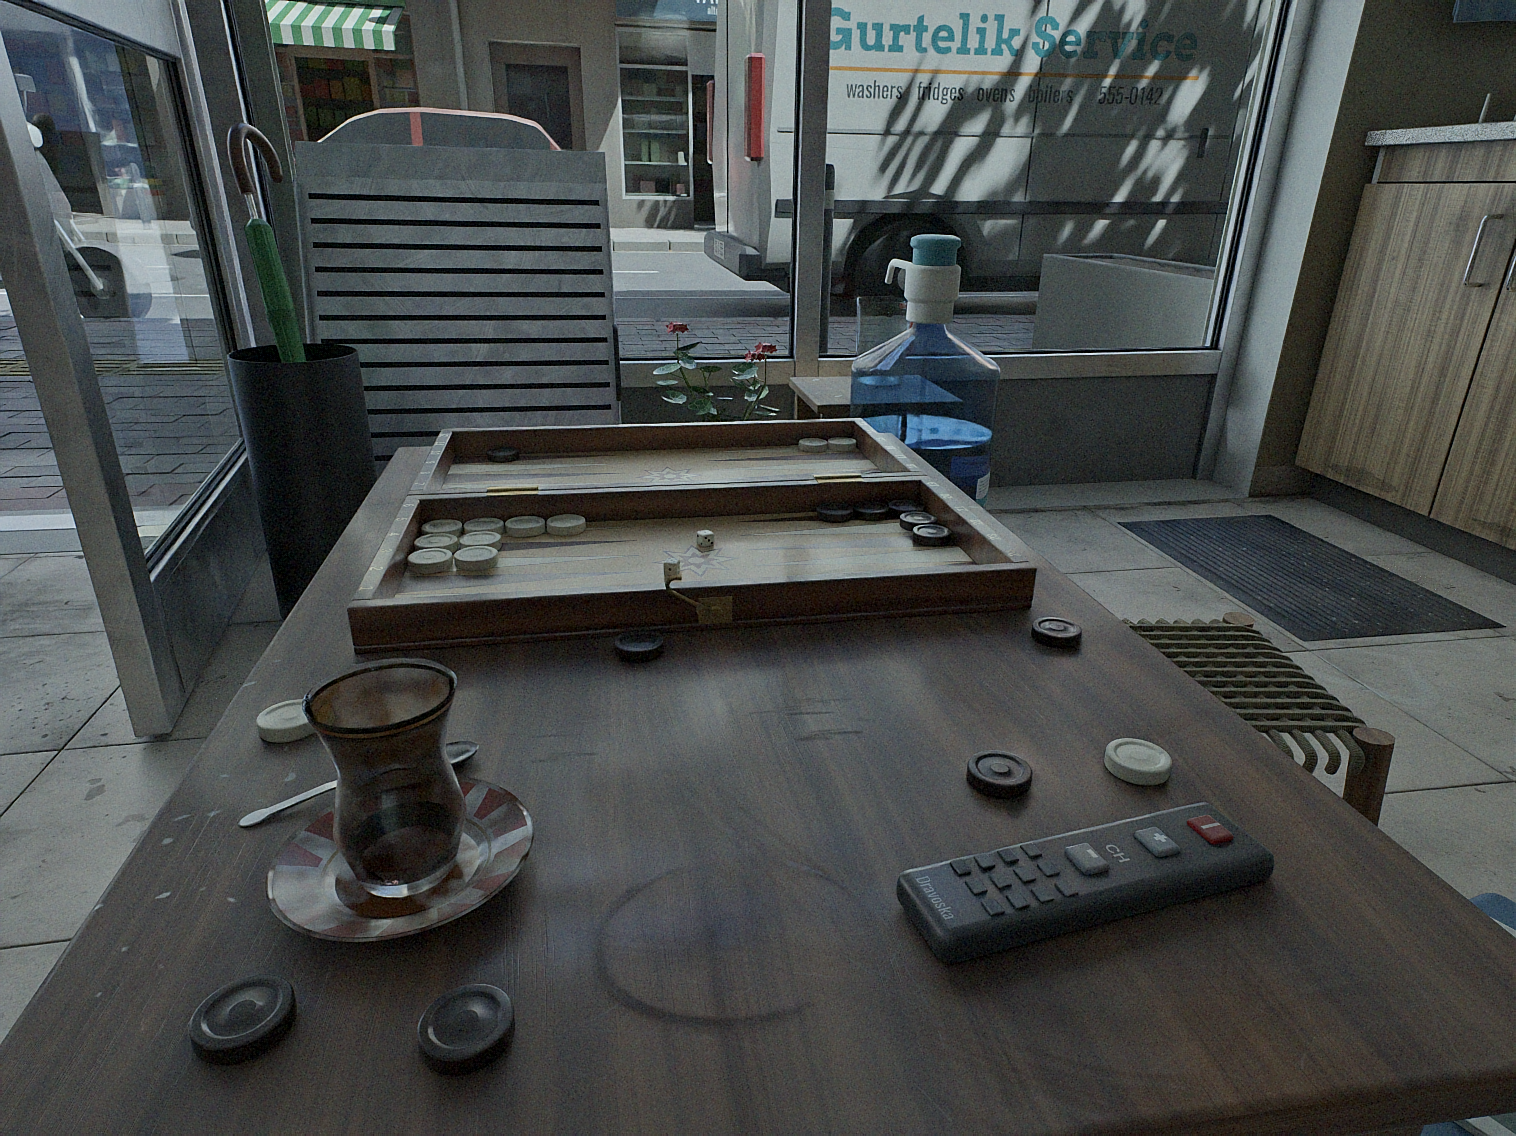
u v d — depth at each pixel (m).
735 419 2.067
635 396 2.344
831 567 0.770
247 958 0.389
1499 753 1.433
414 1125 0.323
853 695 0.591
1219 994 0.380
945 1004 0.372
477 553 0.762
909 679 0.612
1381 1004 0.379
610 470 1.013
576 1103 0.331
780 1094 0.335
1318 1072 0.349
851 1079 0.341
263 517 1.691
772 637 0.664
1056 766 0.524
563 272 2.125
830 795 0.495
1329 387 2.399
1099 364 2.520
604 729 0.550
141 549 1.353
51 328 1.173
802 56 2.119
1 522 2.217
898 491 0.906
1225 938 0.408
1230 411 2.626
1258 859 0.432
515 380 2.121
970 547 0.793
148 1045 0.352
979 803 0.491
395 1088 0.336
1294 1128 0.342
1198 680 0.993
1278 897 0.432
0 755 1.368
